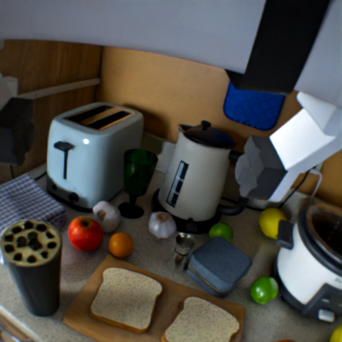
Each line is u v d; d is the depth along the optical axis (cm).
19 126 7.5
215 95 72.7
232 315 41.5
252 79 5.3
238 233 66.6
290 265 47.7
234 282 45.7
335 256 39.7
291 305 48.3
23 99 8.1
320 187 70.7
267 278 47.4
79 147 53.4
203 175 57.4
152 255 54.2
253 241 65.0
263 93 65.3
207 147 55.1
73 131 53.2
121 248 48.6
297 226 49.6
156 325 38.6
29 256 29.2
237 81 6.2
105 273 44.0
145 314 38.8
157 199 67.3
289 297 46.8
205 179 57.8
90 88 82.4
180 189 59.7
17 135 7.4
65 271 45.2
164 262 53.2
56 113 71.9
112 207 56.9
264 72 5.1
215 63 5.2
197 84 73.3
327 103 7.0
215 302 44.9
